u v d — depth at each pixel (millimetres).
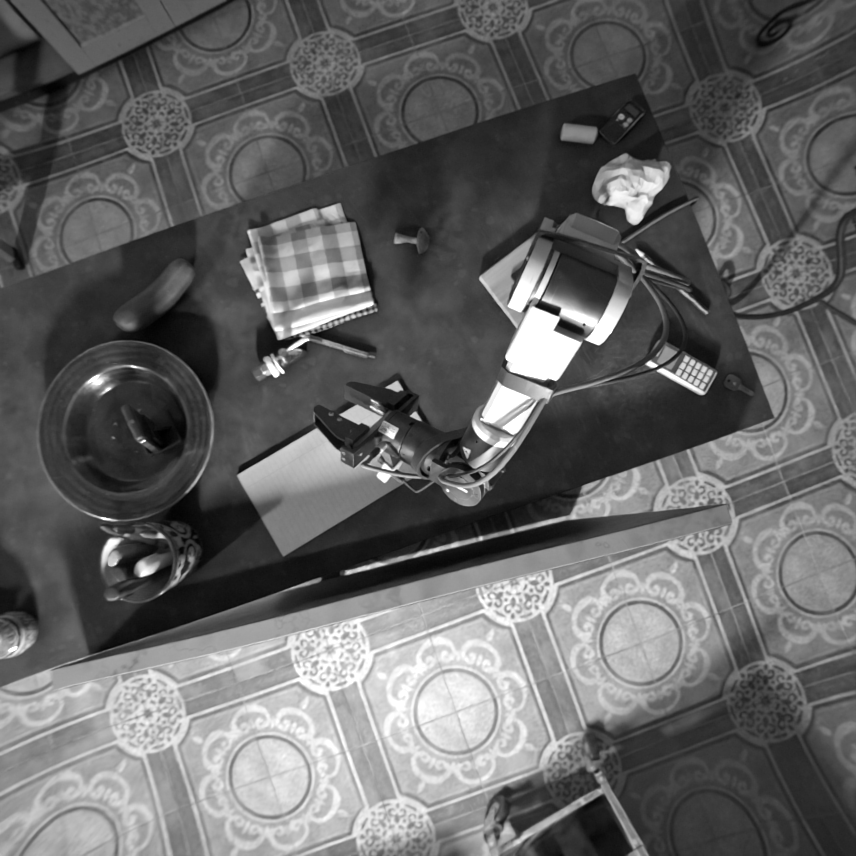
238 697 1731
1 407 852
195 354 854
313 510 827
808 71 1876
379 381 848
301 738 1718
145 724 1727
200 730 1724
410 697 1725
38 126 1896
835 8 1889
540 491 831
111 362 812
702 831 1681
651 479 1771
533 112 880
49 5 1660
